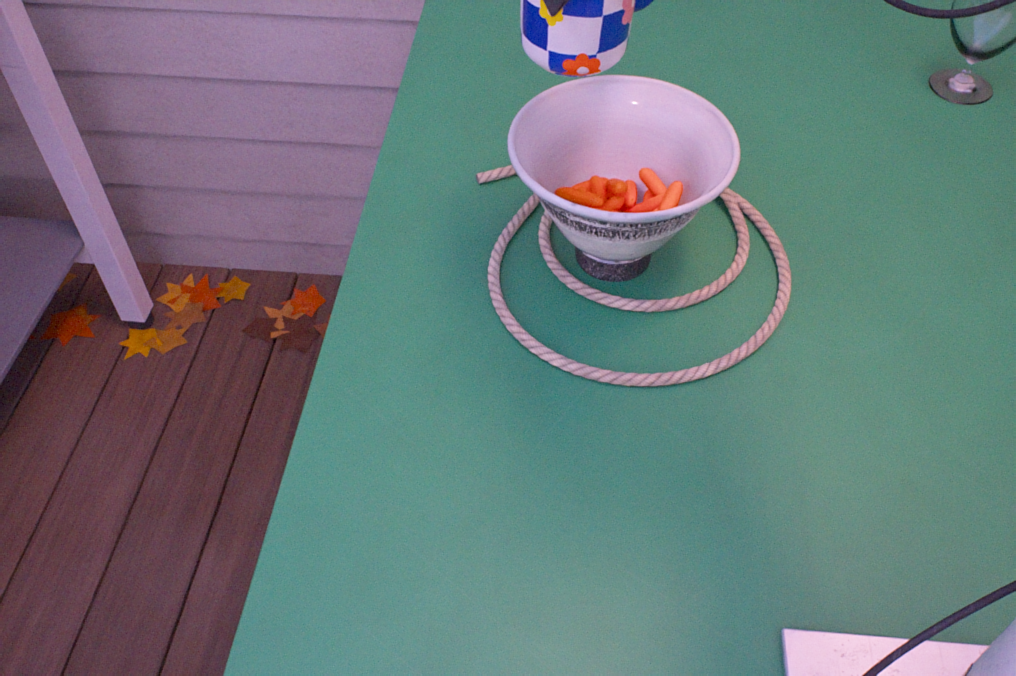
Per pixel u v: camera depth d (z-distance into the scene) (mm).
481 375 808
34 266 1621
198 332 1845
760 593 675
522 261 901
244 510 1581
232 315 1875
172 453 1657
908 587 678
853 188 973
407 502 725
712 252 910
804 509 721
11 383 1761
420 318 852
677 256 906
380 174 988
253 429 1692
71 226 1689
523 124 829
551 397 793
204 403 1730
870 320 851
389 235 925
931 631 467
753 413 782
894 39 1162
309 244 1898
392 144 1022
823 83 1099
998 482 737
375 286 879
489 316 854
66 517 1572
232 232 1885
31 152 1775
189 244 1928
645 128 874
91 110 1685
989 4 461
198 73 1602
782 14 1201
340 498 727
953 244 917
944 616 664
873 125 1045
